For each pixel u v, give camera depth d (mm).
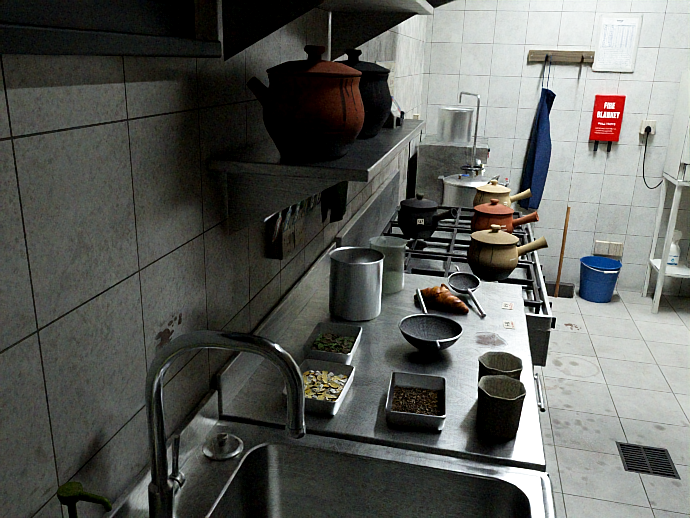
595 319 3773
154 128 833
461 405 1186
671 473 2361
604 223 4170
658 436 2594
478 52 4033
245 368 1230
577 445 2516
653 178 4017
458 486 994
